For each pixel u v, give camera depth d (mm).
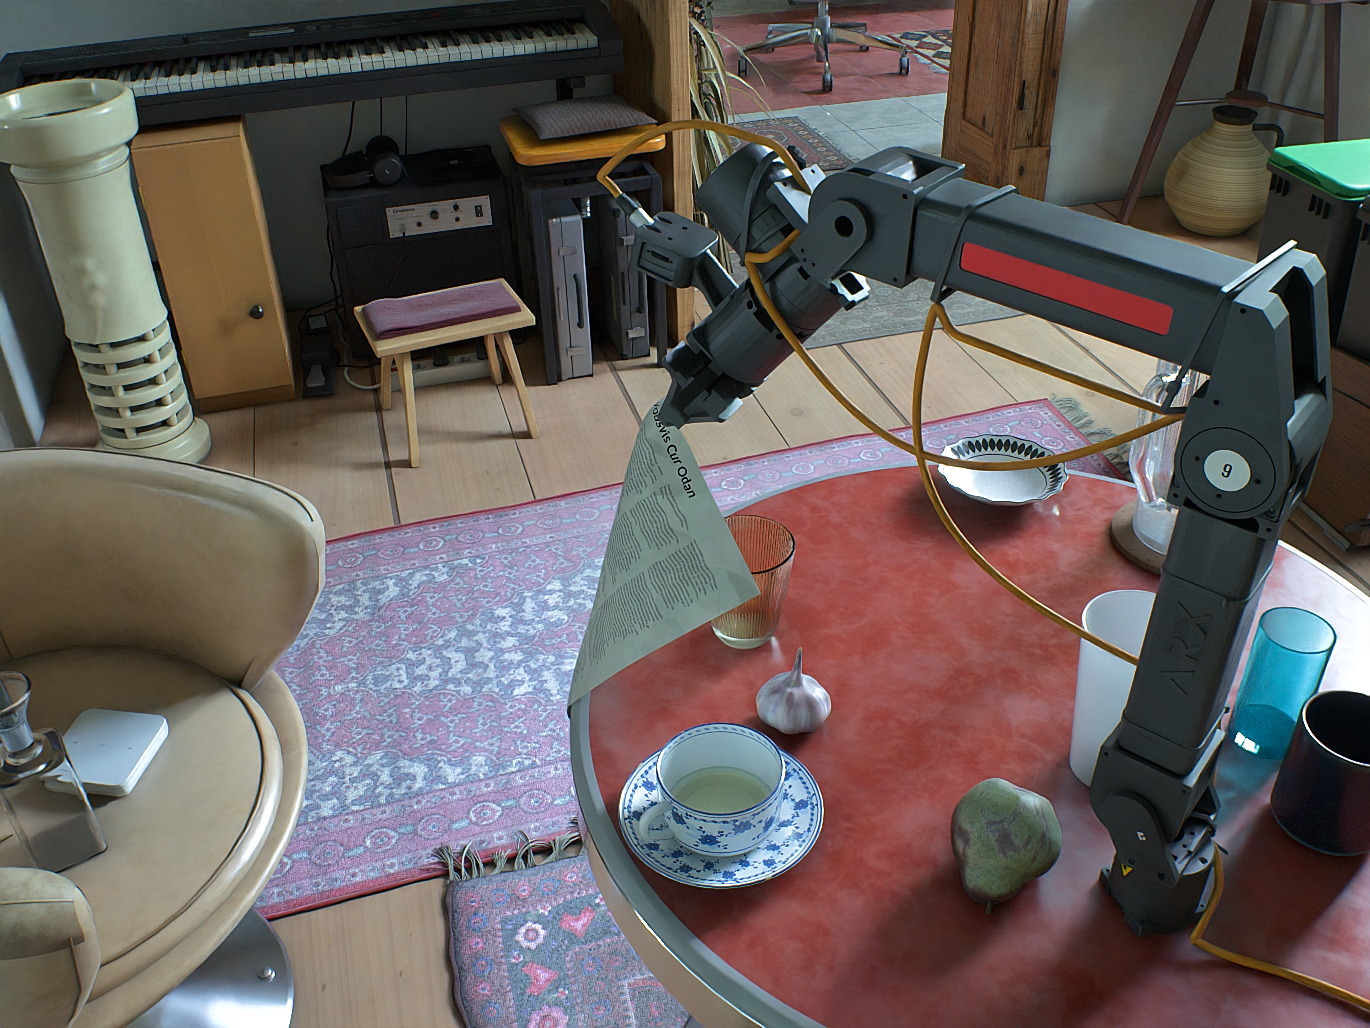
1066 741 986
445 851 1771
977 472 1302
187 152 2525
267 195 3170
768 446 2683
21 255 2896
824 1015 790
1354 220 2233
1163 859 779
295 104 2630
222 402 2869
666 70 2725
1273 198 2402
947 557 1192
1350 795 839
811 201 741
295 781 1349
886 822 922
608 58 2760
